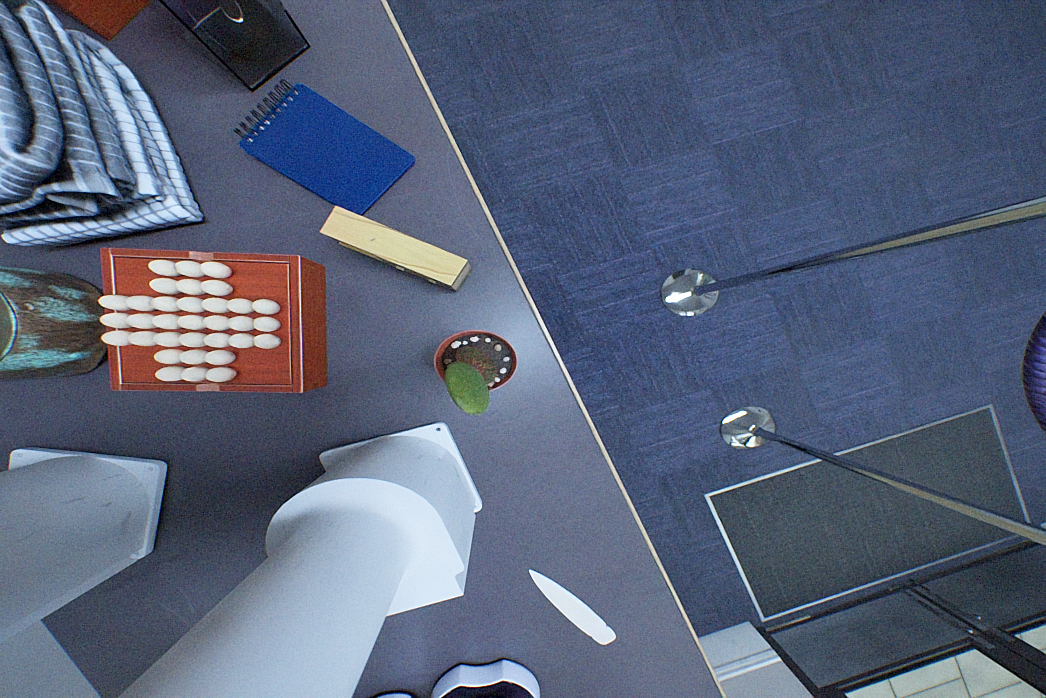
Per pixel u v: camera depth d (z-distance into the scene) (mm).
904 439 1266
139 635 236
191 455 226
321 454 226
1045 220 1220
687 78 1086
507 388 236
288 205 215
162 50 201
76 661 235
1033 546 1325
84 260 210
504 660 254
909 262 1201
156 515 225
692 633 267
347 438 232
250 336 188
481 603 251
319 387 218
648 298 1150
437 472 193
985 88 1156
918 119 1151
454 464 223
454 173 219
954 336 1242
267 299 194
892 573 1321
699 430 1211
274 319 189
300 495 157
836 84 1120
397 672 252
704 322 1172
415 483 168
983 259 1219
